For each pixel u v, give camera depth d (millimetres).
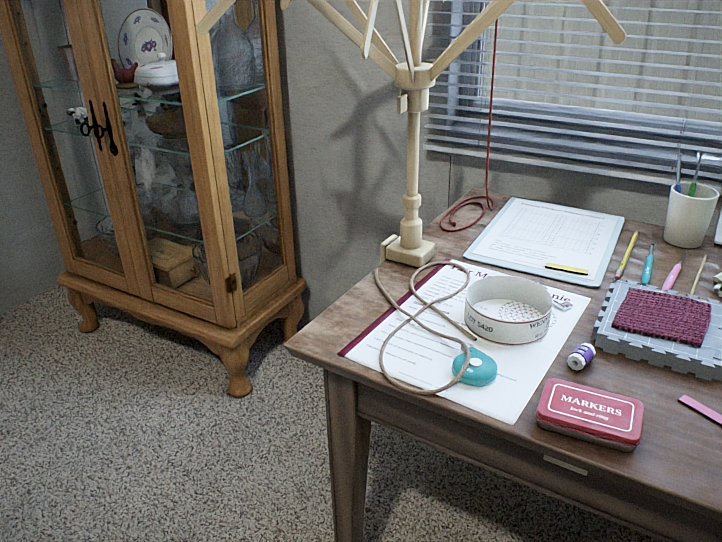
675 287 812
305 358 712
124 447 1279
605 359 678
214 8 670
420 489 1164
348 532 878
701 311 716
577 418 567
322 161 1398
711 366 633
